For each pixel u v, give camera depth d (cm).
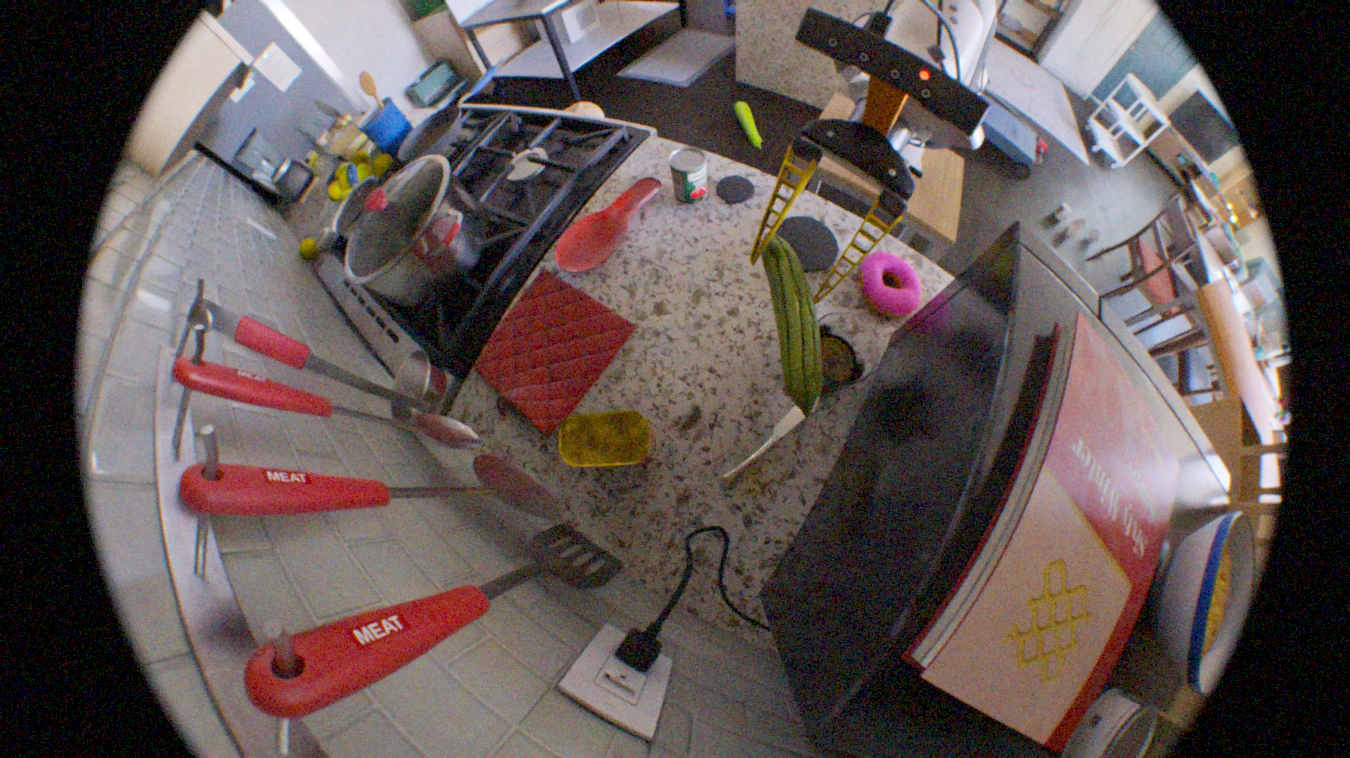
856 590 19.9
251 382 10.7
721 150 165.7
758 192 53.0
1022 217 143.5
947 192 72.0
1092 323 15.2
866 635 15.5
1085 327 13.0
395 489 17.0
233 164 56.8
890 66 12.7
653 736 16.3
